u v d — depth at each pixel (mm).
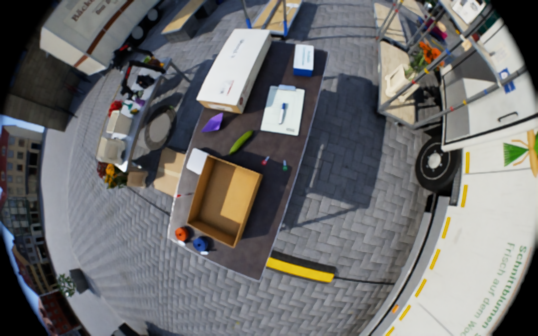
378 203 1407
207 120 846
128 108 1284
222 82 715
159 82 1301
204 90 725
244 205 778
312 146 1537
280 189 767
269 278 1475
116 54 819
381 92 1290
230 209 784
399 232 1339
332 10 1661
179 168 1514
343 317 1310
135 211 1753
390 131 1445
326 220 1464
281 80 814
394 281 1275
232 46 734
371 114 1485
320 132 1542
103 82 2298
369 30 1561
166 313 1582
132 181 1518
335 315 1329
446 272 512
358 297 1322
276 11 1532
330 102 1550
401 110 1250
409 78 1059
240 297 1489
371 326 918
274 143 789
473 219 446
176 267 1612
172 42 1946
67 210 2286
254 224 768
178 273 1602
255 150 797
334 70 1574
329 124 1534
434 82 1375
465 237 472
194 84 1778
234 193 788
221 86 713
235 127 821
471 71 386
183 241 788
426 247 835
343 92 1541
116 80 2154
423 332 354
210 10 1855
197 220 777
